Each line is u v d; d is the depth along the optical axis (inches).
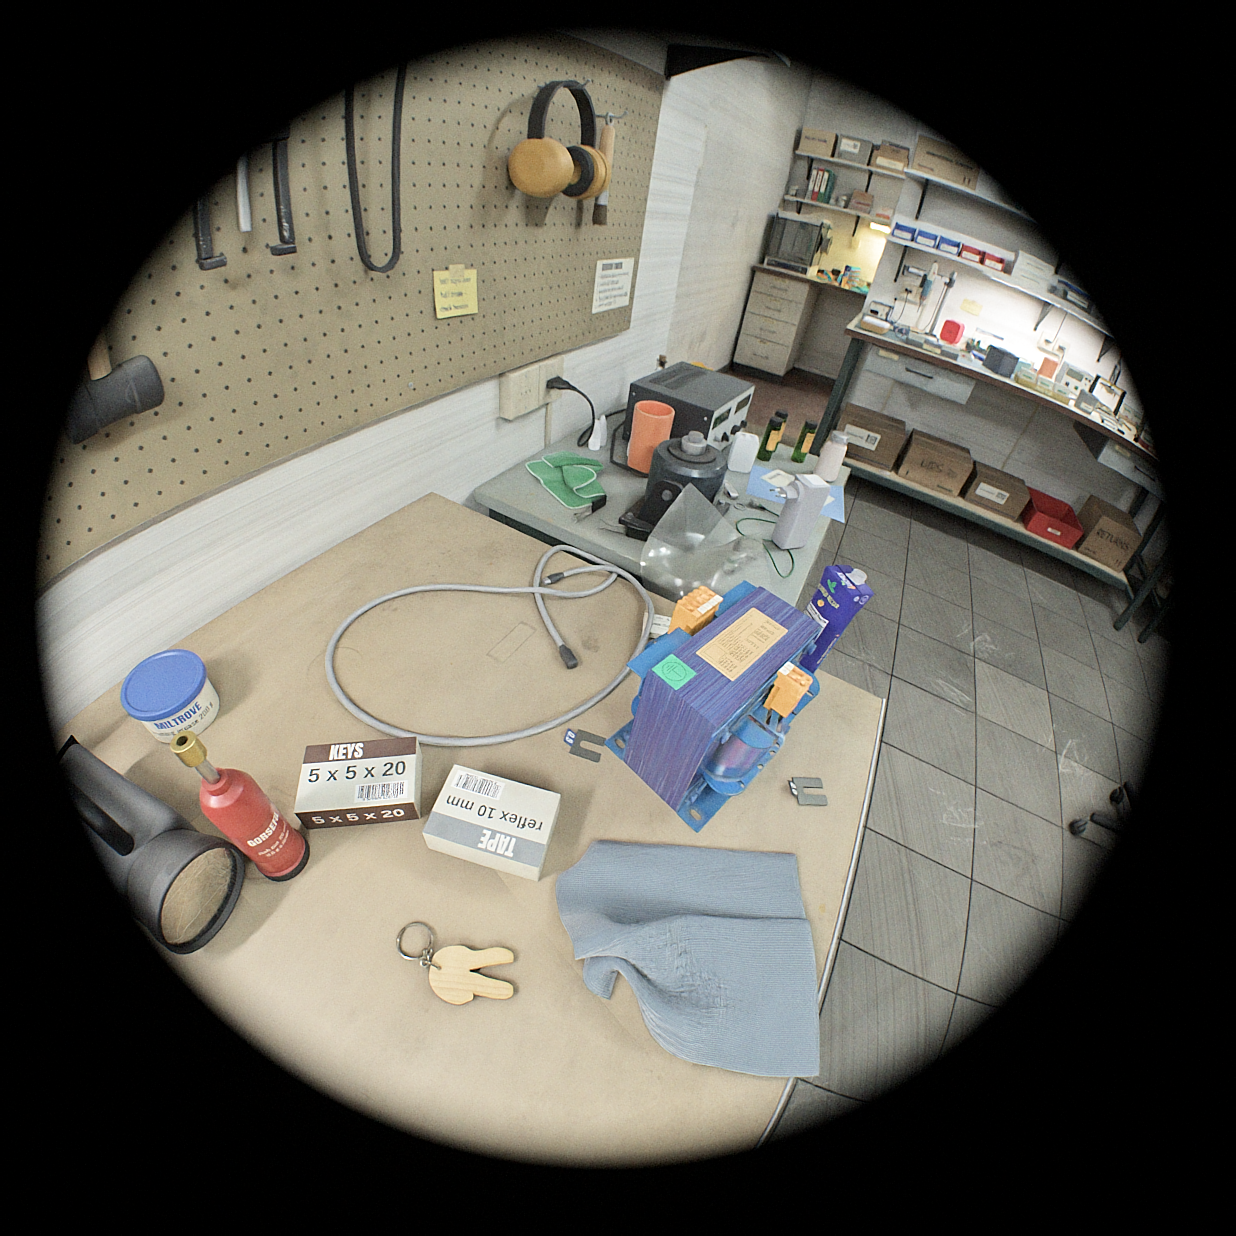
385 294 22.64
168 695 16.60
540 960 14.12
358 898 14.67
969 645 77.95
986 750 62.17
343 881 14.97
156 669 17.31
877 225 137.72
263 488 22.53
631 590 27.35
